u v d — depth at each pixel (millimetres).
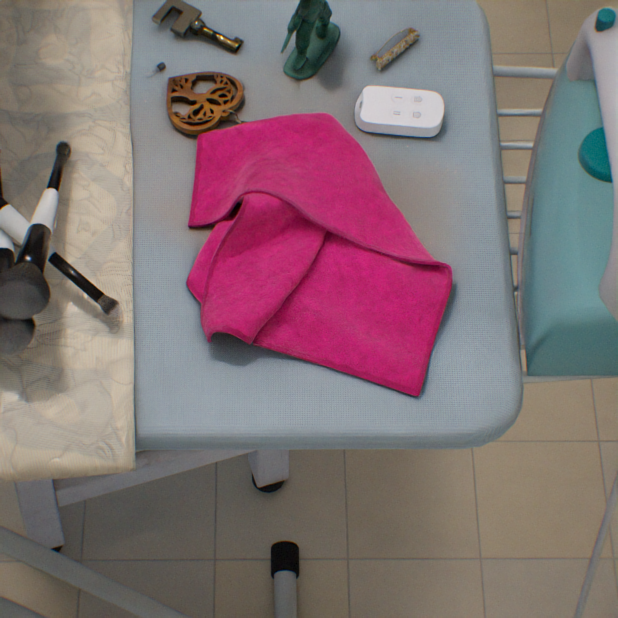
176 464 1962
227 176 1190
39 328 1126
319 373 1112
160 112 1228
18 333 1082
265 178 1153
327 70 1252
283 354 1120
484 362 1119
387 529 2060
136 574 2024
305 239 1144
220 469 2101
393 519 2068
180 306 1139
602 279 1082
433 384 1109
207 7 1284
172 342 1124
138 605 1781
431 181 1198
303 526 2061
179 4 1271
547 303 1106
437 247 1168
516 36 2490
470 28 1276
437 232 1175
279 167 1167
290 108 1232
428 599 2012
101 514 2065
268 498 2080
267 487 2072
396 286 1134
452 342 1127
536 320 1113
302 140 1189
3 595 2007
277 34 1270
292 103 1235
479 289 1150
